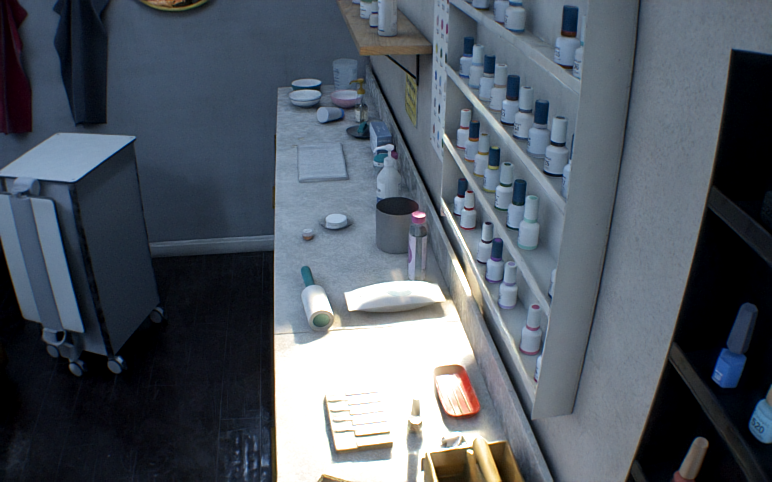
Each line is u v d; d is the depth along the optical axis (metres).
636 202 0.727
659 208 0.676
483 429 1.206
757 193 0.484
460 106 1.369
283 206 1.994
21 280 2.397
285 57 3.118
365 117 2.626
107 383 2.598
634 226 0.736
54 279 2.345
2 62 2.758
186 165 3.297
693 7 0.564
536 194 1.038
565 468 0.969
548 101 0.957
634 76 0.704
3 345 2.759
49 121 3.063
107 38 2.920
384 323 1.494
